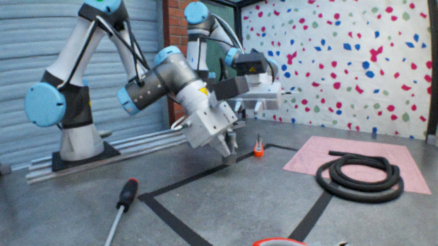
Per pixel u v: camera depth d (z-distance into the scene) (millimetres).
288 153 515
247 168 442
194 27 599
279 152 528
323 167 388
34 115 312
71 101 364
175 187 371
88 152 466
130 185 329
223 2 887
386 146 486
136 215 283
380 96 598
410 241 165
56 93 321
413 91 508
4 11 796
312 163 436
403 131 553
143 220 271
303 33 769
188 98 384
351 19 614
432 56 426
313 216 256
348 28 632
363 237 196
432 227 170
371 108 630
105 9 323
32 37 968
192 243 226
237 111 477
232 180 390
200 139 351
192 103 383
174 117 1570
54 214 265
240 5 935
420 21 438
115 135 1495
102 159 470
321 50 731
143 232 245
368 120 645
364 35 595
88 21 326
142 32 1506
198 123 345
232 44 673
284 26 824
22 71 968
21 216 243
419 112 502
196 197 334
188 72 391
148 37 1548
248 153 536
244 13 962
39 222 238
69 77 327
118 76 1439
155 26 1575
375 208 245
